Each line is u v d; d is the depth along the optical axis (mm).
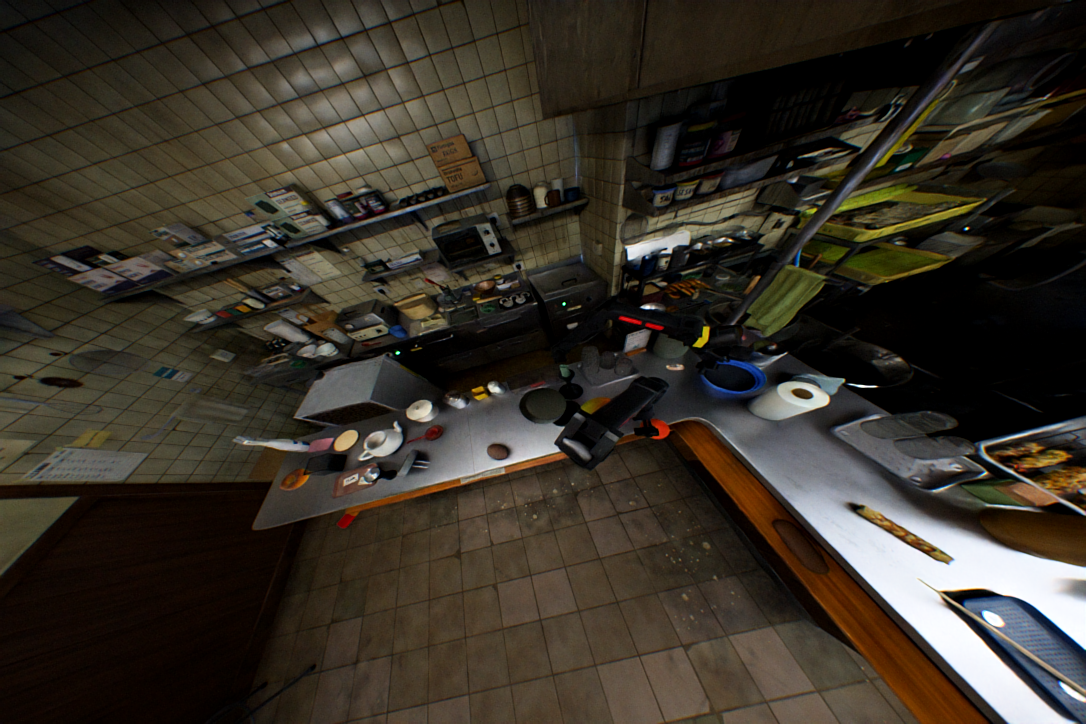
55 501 933
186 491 1225
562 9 515
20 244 1113
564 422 742
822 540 507
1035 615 388
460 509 1499
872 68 813
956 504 492
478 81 1011
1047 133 1102
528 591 1175
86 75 811
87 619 892
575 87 591
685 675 918
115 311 1288
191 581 1133
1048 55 947
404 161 1181
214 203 1161
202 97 898
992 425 593
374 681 1078
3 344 975
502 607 1155
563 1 503
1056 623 382
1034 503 432
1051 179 1488
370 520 1569
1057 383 710
